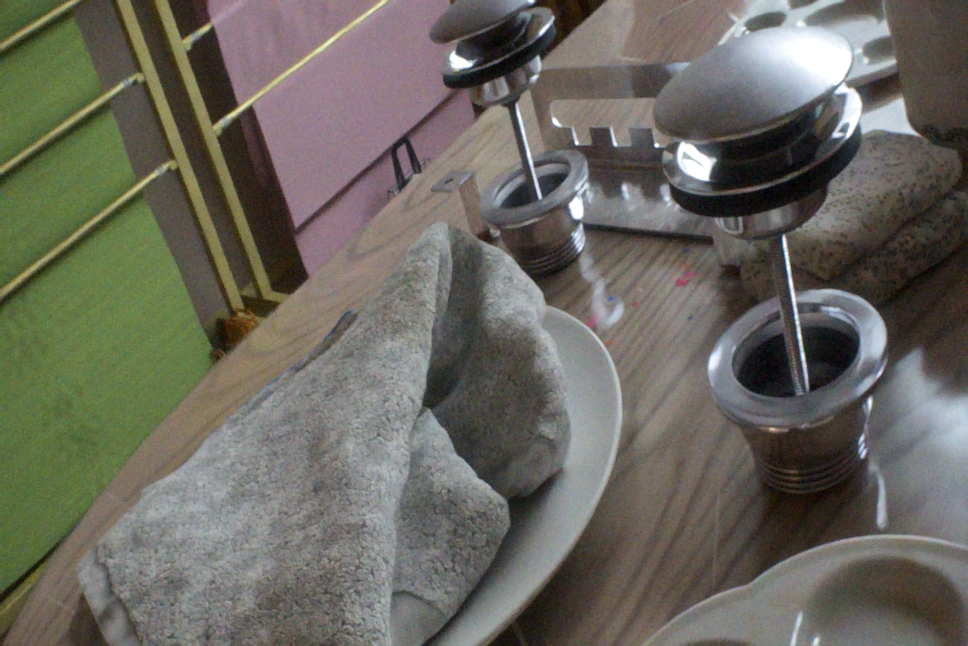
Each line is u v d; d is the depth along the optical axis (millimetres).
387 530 311
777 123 272
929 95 446
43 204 1675
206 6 1878
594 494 345
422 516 345
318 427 364
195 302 2033
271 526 339
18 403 1650
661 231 508
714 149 299
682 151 317
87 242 1736
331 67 2072
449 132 2349
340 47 2084
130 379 1785
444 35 478
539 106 616
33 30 1627
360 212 2175
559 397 361
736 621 268
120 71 1880
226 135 2058
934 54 431
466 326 430
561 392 363
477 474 385
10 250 1638
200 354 1878
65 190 1701
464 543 335
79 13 1814
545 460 349
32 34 1639
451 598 329
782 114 272
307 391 389
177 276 1850
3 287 1626
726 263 456
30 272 1653
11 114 1624
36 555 1665
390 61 2184
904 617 255
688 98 295
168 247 1981
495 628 314
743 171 307
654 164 567
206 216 1883
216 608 320
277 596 310
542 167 547
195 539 344
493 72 476
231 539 342
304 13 2021
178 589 329
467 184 575
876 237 386
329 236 2119
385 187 2220
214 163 1887
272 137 1980
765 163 301
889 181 397
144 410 1801
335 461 336
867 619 259
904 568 260
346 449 337
